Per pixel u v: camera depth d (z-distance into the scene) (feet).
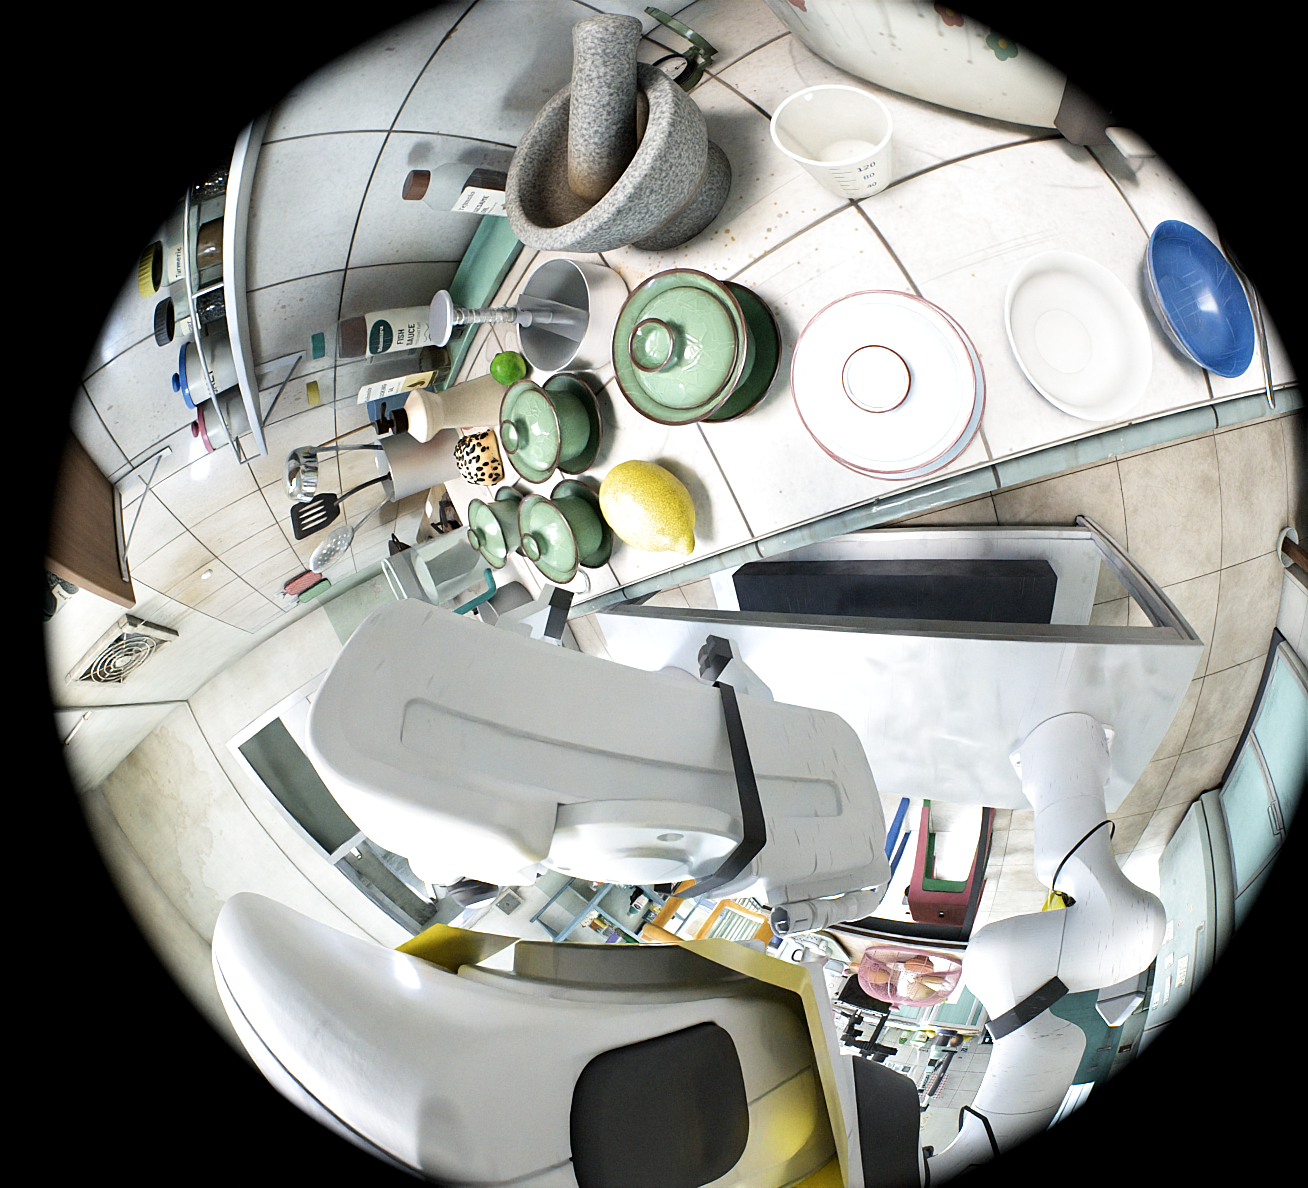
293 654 3.802
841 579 2.887
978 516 2.636
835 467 0.815
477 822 0.187
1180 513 1.251
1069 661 1.071
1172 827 1.526
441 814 0.180
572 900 6.192
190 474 0.693
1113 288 0.194
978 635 1.351
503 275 1.007
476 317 0.666
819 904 0.289
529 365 1.198
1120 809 2.270
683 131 0.316
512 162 0.428
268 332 0.616
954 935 2.088
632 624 2.674
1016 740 1.359
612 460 1.198
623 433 1.118
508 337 1.185
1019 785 1.420
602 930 6.378
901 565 2.710
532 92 0.363
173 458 0.515
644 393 0.781
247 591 2.072
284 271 0.449
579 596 1.706
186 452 0.587
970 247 0.386
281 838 2.726
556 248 0.534
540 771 0.278
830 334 0.496
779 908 0.294
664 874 0.292
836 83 0.235
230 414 0.604
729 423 0.911
